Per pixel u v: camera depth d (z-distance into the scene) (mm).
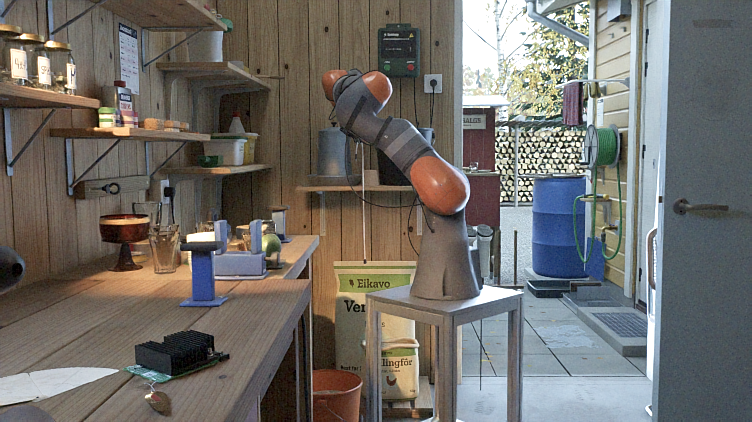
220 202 3221
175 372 882
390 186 2998
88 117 1853
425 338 3362
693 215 2086
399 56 3163
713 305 2109
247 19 3246
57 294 1416
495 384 3374
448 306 2129
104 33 1962
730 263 2096
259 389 942
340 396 2529
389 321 3139
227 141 2760
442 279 2227
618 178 4860
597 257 5327
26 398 808
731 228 2087
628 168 4683
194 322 1184
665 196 2082
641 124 4551
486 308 2192
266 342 1048
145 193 2283
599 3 5372
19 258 602
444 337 2086
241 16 3240
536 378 3459
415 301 2203
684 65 2046
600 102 5350
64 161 1715
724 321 2113
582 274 5858
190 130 2803
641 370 3560
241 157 2859
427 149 2232
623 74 4853
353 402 2579
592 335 4238
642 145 4555
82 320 1194
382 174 3076
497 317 4714
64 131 1634
